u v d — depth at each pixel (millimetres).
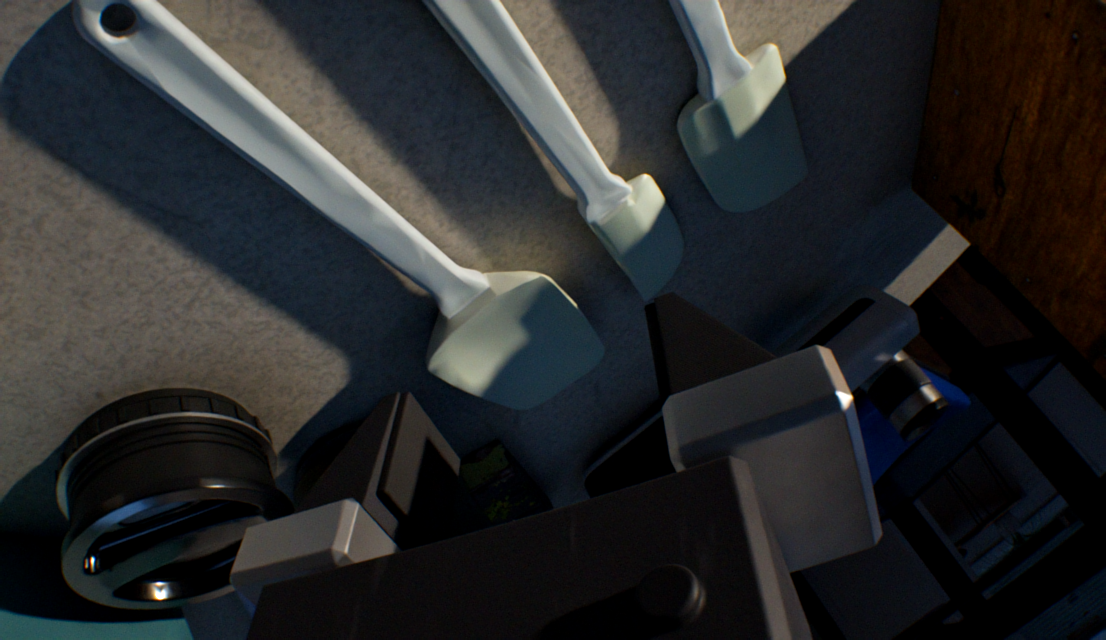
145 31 154
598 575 69
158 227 202
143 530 236
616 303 343
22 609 238
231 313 239
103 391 235
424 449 128
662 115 266
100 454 226
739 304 400
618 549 71
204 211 206
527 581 72
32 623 237
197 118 176
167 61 162
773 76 266
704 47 238
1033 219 308
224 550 269
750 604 60
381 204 226
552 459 432
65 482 232
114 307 214
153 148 184
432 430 134
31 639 232
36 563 257
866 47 290
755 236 357
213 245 216
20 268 187
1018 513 4607
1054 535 1029
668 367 102
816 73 288
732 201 313
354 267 251
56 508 265
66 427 238
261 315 247
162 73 163
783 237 370
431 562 80
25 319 199
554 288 280
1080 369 1480
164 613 283
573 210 282
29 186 172
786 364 87
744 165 294
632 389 414
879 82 312
